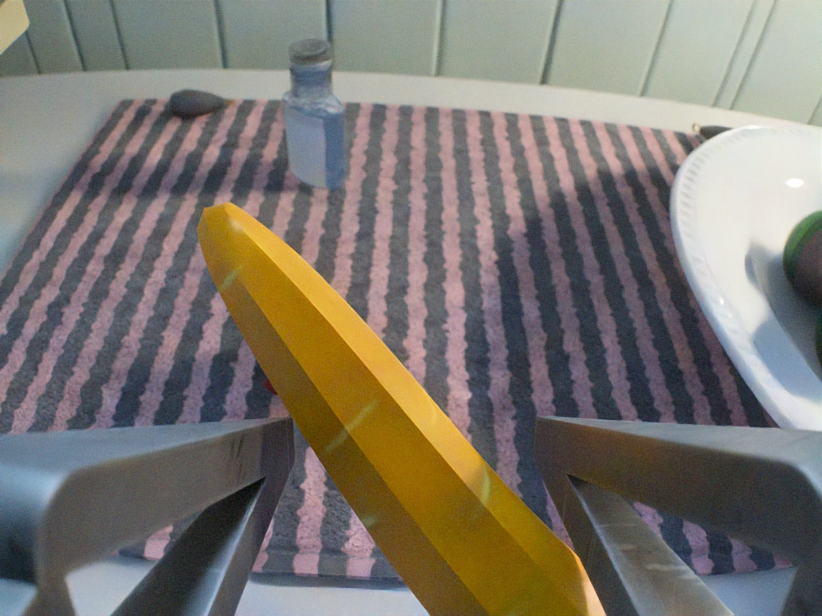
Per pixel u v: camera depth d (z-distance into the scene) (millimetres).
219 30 464
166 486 63
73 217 276
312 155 280
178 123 335
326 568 175
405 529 95
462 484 95
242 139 326
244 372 221
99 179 297
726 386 229
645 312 254
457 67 490
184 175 301
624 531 88
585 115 376
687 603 75
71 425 200
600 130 355
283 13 453
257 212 284
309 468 197
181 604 74
